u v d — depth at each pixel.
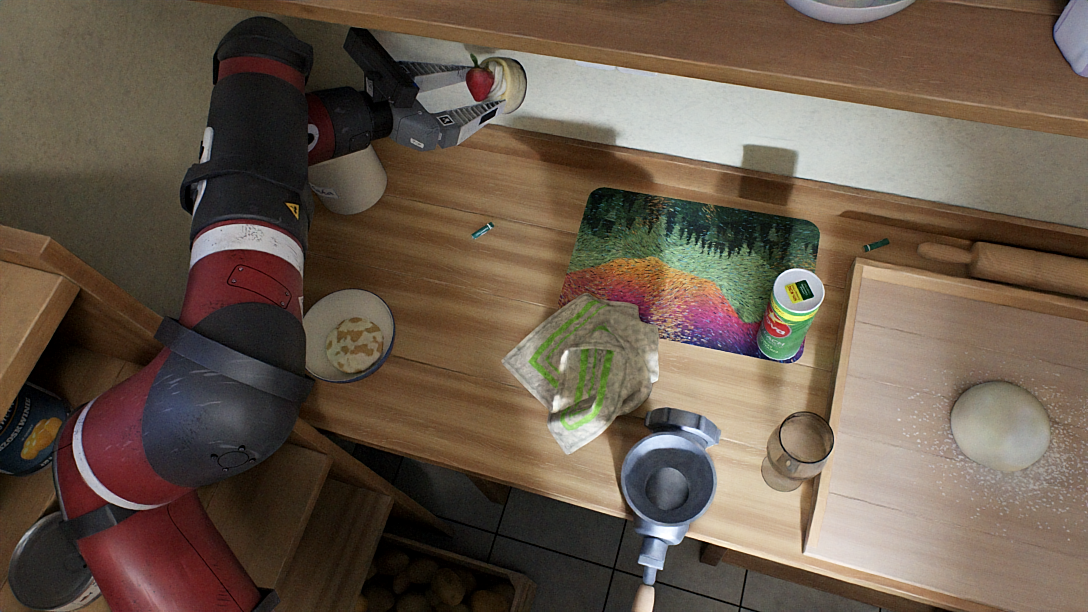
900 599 1.642
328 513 1.447
